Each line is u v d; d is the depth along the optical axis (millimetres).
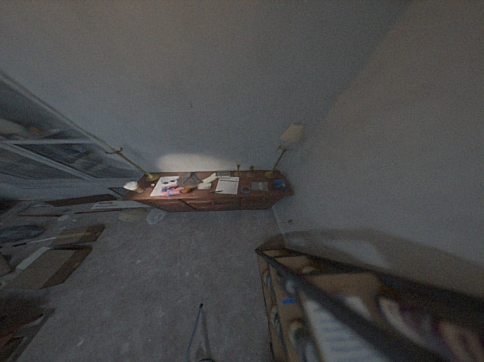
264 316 910
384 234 437
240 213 1615
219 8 349
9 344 778
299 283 384
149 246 1293
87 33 383
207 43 412
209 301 971
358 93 505
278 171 1188
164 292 1012
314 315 355
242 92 557
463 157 281
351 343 317
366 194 491
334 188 645
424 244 345
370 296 388
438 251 322
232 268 1142
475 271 273
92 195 1749
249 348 801
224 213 1615
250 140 842
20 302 966
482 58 256
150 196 930
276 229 1442
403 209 385
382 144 432
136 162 1036
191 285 1047
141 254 1234
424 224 344
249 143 869
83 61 442
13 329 790
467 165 277
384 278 402
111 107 599
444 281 314
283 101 602
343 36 408
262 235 1386
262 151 958
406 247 382
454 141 292
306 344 469
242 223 1502
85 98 557
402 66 374
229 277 1090
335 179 636
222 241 1334
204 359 754
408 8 356
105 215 1590
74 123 673
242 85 531
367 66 468
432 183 327
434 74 316
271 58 453
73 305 953
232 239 1351
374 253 471
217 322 887
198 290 1022
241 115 664
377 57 435
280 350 722
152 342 819
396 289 410
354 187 538
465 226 283
